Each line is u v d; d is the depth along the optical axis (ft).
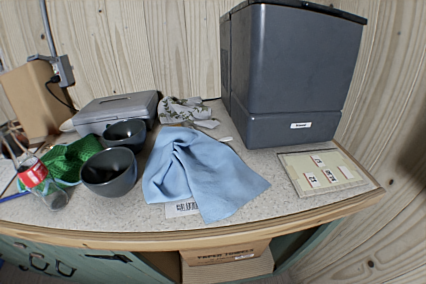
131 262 1.185
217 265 2.678
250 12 0.732
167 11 1.530
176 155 1.098
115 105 1.478
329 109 1.080
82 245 0.722
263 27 0.737
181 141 1.354
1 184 0.902
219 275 2.520
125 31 1.583
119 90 1.993
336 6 1.142
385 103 0.957
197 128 1.575
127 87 1.989
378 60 0.929
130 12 1.464
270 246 2.843
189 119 1.640
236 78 1.232
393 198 0.917
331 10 0.649
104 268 1.334
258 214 0.833
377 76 0.978
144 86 2.020
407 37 0.635
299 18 0.710
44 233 0.665
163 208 0.877
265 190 0.962
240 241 0.808
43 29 1.298
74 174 1.069
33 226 0.685
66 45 1.506
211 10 1.582
